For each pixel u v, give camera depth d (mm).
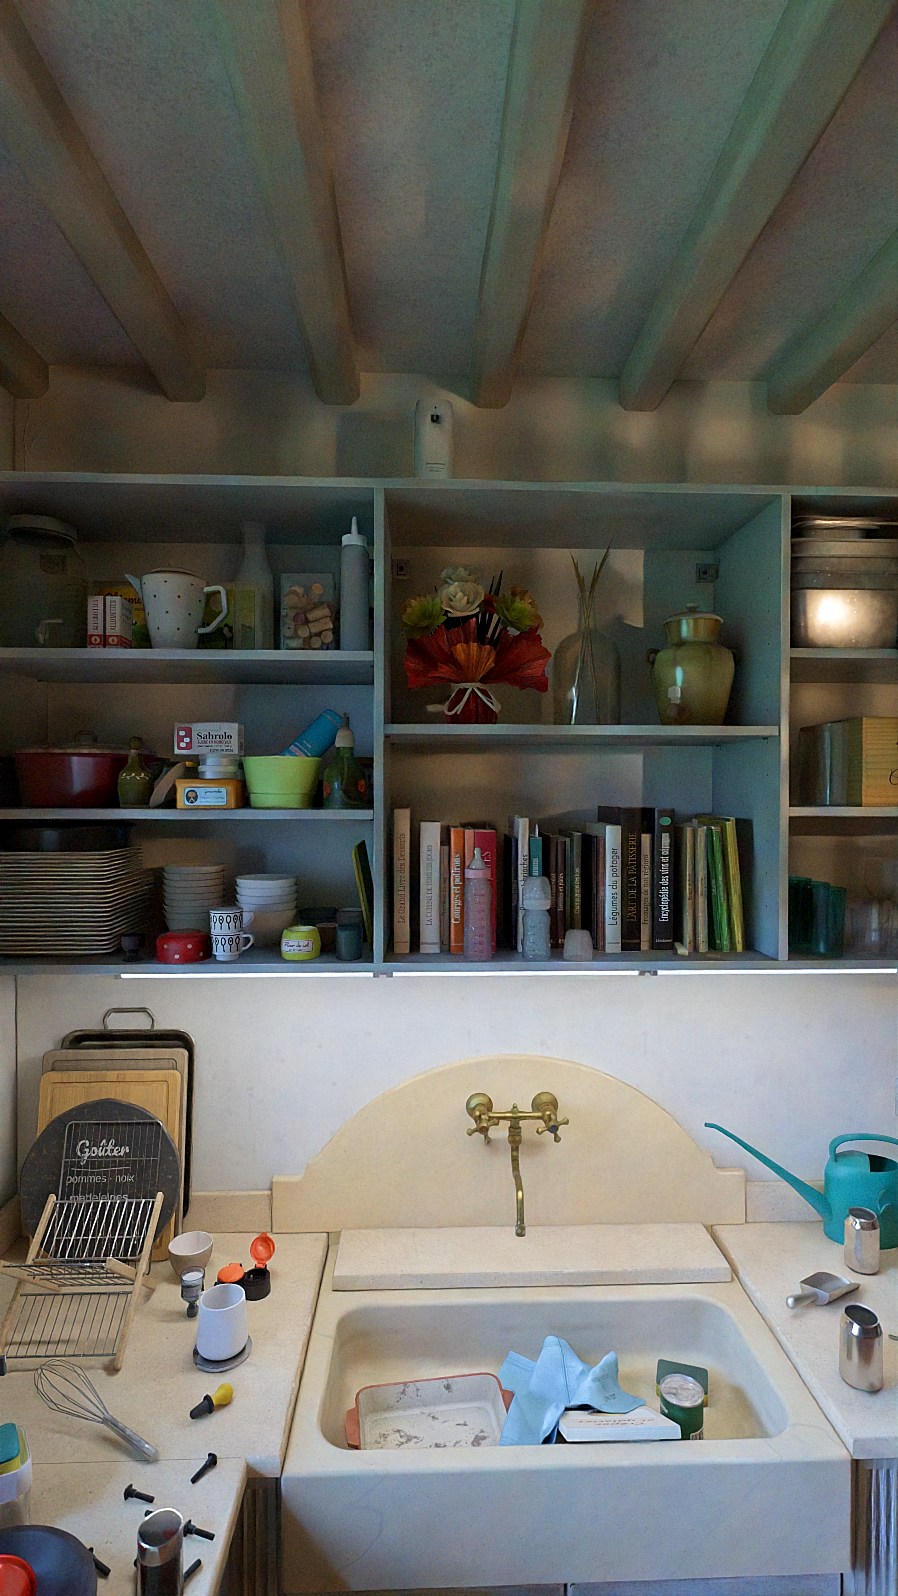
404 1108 1822
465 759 1848
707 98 1104
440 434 1599
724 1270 1671
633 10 980
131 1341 1460
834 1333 1486
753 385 1865
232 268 1466
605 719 1860
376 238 1386
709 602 1867
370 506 1576
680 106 1117
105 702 1815
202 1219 1815
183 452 1815
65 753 1521
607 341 1701
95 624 1491
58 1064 1773
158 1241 1711
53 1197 1596
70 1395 1330
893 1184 1760
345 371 1687
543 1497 1217
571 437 1850
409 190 1275
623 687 1861
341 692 1835
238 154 1204
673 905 1690
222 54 982
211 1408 1284
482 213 1325
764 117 1056
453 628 1690
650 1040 1873
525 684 1582
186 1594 1001
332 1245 1809
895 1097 1897
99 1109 1736
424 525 1688
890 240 1375
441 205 1307
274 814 1479
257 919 1607
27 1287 1618
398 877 1578
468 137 1171
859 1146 1895
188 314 1608
